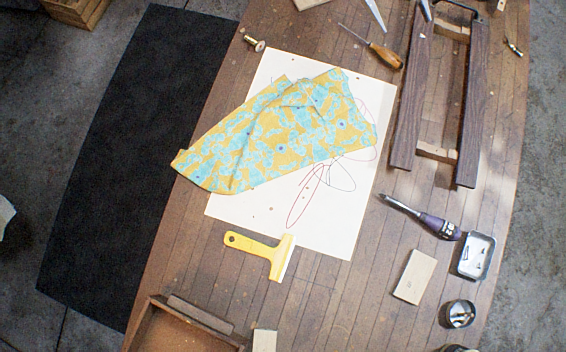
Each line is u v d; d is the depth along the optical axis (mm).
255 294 850
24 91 1911
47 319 1652
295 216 886
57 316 1657
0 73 1941
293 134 915
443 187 900
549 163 1822
